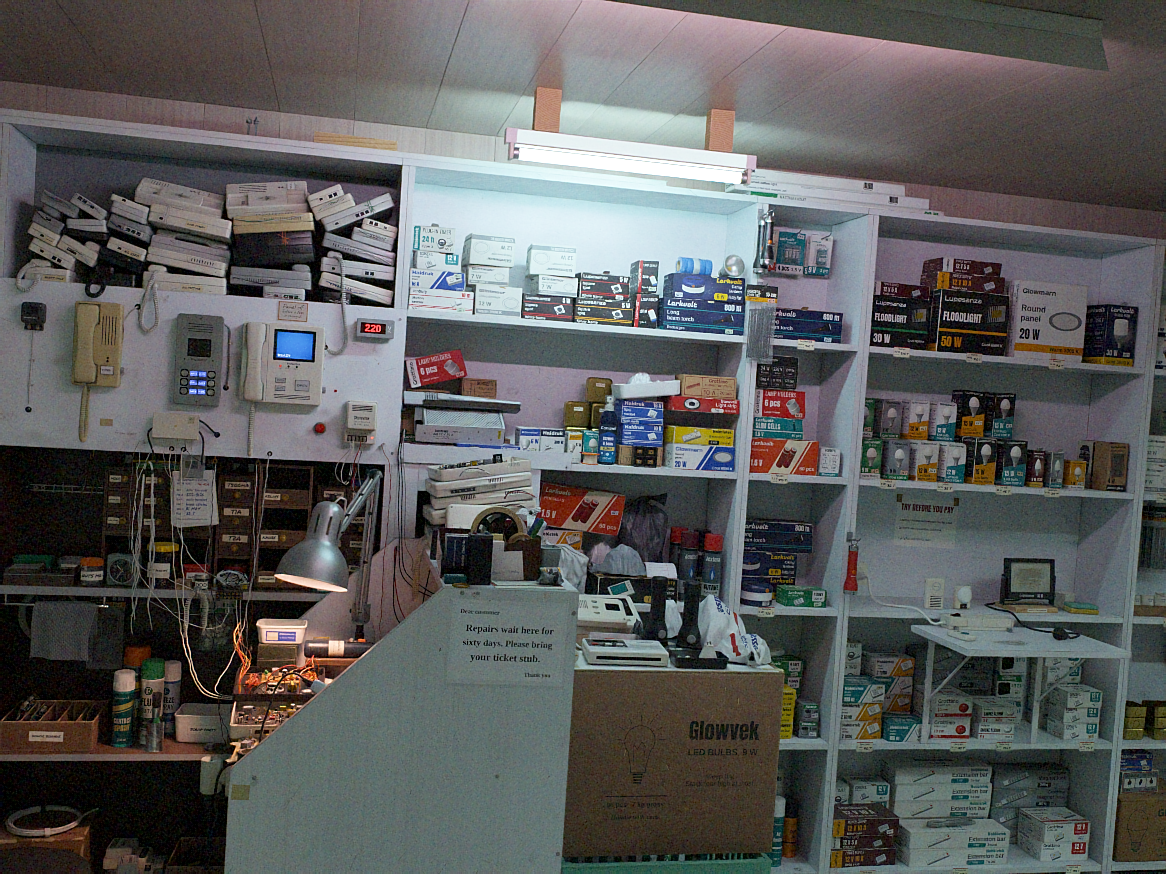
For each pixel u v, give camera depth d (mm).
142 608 3018
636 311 3037
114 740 2845
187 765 3064
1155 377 3525
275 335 2779
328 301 2855
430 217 3120
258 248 2823
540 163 3183
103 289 2718
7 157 2673
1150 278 3340
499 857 2283
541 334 3202
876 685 3250
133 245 2759
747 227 3130
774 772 2627
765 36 2150
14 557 2877
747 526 3258
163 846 3063
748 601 3153
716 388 3096
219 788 2338
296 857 2198
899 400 3307
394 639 2215
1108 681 3421
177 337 2746
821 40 2152
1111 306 3350
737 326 3086
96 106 2935
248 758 2169
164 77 2750
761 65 2336
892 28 1844
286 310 2823
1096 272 3559
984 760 3569
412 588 2815
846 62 2278
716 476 3083
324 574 2555
